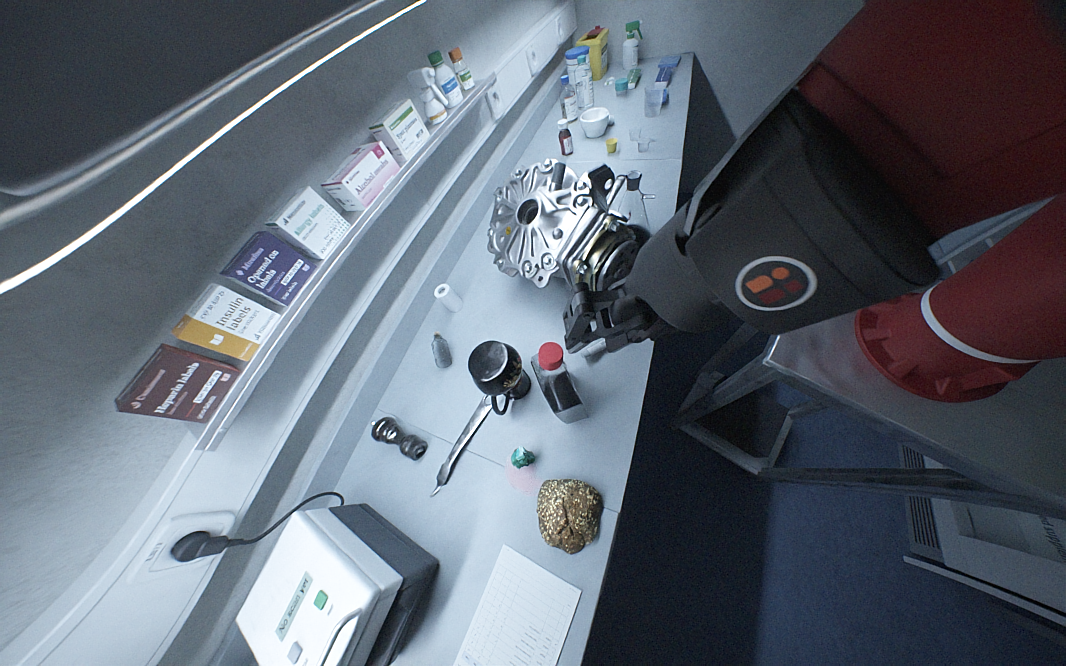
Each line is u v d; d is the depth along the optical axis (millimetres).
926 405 328
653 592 960
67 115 91
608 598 987
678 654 851
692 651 845
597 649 916
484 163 835
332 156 440
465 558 429
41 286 217
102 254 241
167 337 299
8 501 224
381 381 621
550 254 504
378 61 464
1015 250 232
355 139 468
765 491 1013
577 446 470
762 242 78
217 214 321
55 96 89
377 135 464
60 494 243
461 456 515
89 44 92
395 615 339
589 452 461
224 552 351
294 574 332
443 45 585
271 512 450
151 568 275
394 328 631
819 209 63
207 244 319
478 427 534
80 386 243
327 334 458
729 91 1190
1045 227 214
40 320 219
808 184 63
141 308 274
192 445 311
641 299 165
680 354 1368
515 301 661
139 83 102
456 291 733
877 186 59
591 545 396
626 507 1122
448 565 430
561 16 955
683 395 1273
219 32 118
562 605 366
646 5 1017
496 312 661
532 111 1016
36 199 96
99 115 96
